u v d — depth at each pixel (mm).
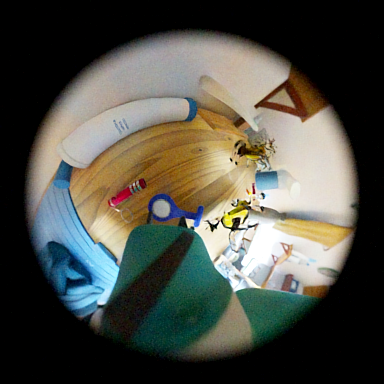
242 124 141
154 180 91
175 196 103
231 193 151
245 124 138
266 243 467
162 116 57
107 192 56
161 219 87
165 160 95
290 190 73
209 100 78
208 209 126
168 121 80
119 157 61
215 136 135
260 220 144
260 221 145
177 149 101
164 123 85
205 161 122
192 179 113
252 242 373
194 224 108
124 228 69
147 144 80
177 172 103
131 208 77
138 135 69
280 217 88
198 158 116
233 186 154
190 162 111
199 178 117
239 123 147
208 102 86
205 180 122
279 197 267
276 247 299
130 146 67
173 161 100
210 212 128
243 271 519
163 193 97
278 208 292
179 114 67
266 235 466
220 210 137
